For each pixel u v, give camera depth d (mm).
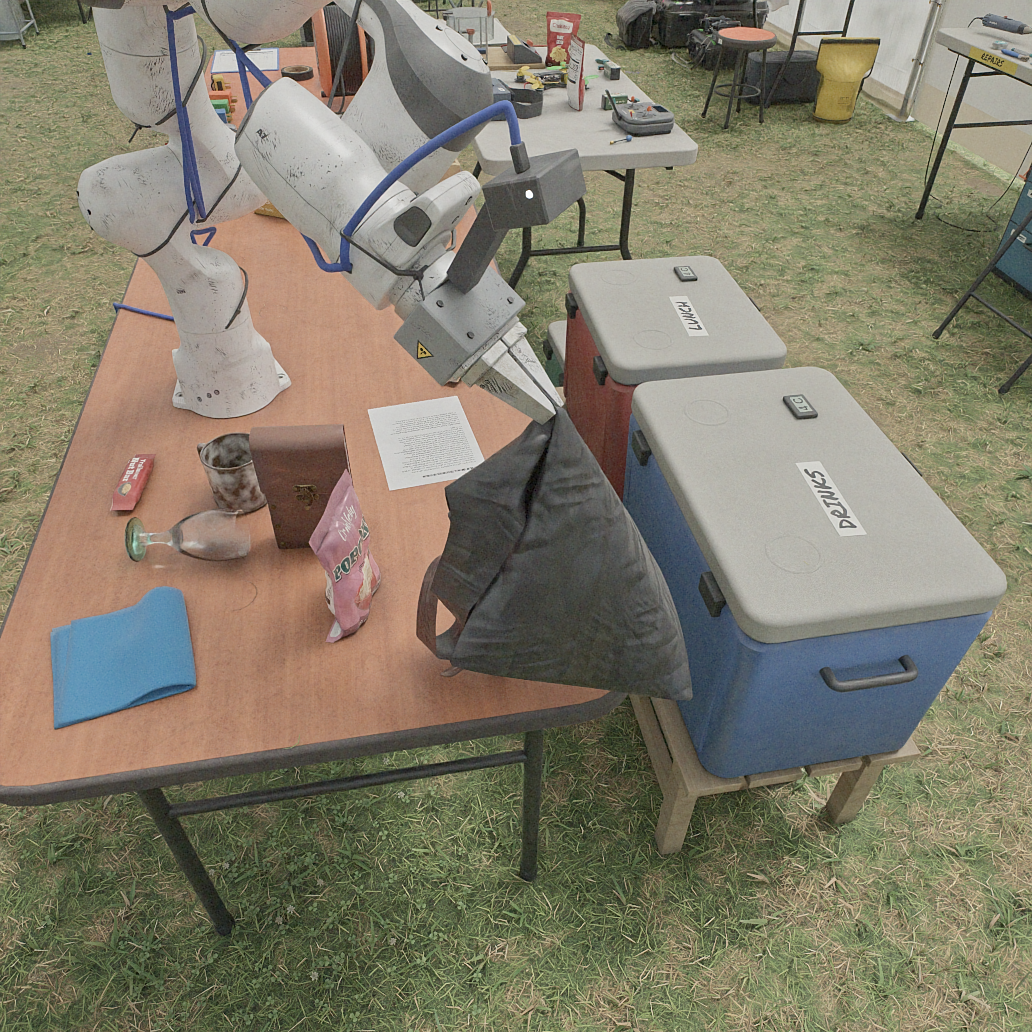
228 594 1019
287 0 720
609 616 778
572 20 2779
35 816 1568
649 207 3855
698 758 1350
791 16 5973
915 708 1266
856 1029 1325
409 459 1222
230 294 1199
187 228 1114
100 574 1043
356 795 1622
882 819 1593
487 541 730
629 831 1570
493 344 668
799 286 3266
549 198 554
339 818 1575
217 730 874
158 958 1396
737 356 1588
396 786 1637
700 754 1328
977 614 1129
